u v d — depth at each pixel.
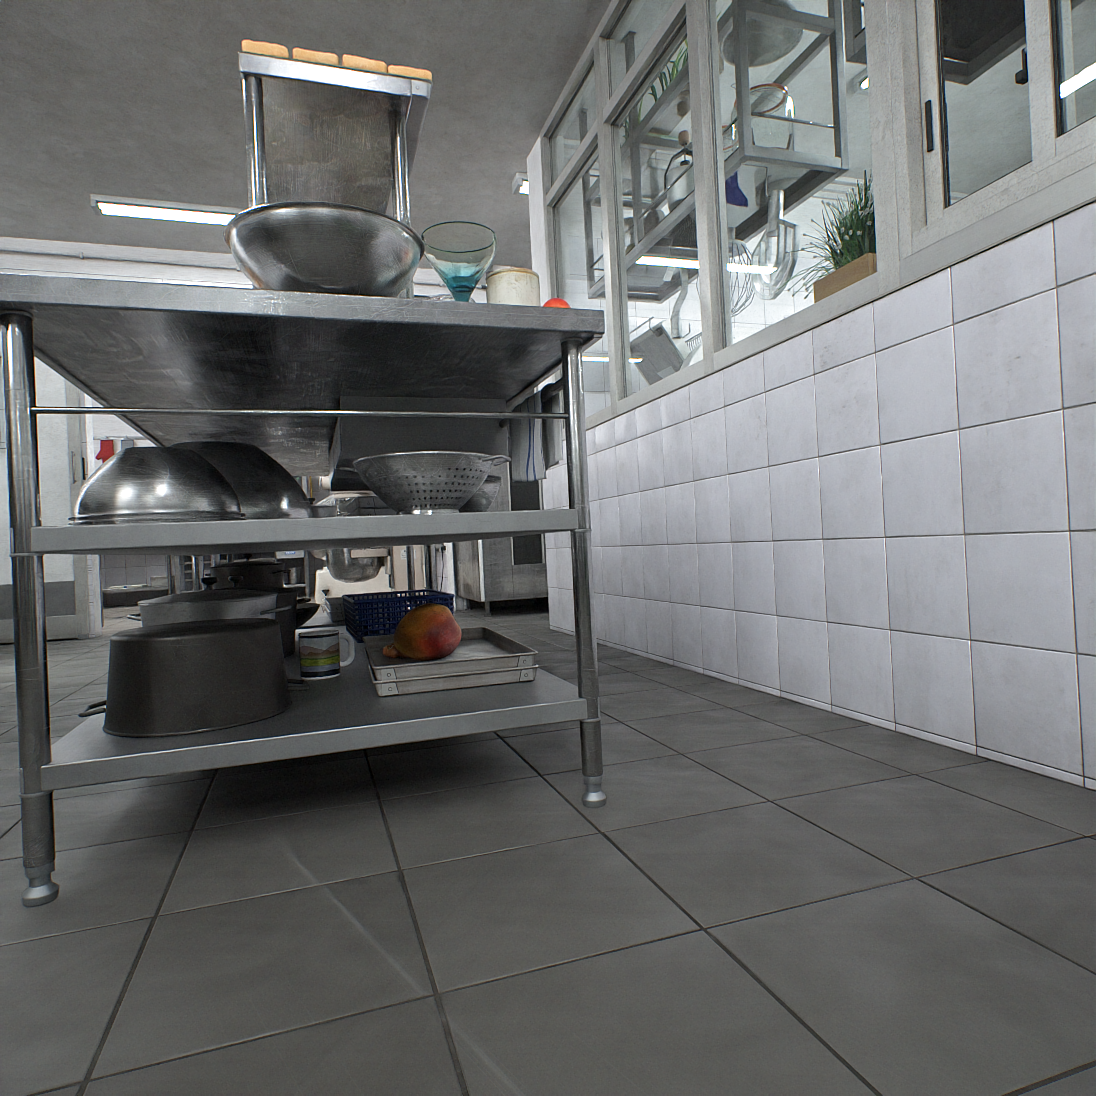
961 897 0.858
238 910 0.913
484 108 3.381
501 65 3.086
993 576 1.329
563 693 1.256
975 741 1.383
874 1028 0.641
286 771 1.494
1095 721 1.169
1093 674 1.168
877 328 1.568
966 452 1.372
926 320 1.445
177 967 0.792
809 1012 0.666
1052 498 1.219
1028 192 1.234
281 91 1.293
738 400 2.075
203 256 4.798
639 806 1.199
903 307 1.498
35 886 0.959
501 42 2.947
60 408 0.982
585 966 0.755
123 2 2.648
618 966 0.752
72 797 1.397
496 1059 0.625
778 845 1.024
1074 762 1.204
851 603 1.679
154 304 0.989
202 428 1.877
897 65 1.485
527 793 1.289
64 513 4.465
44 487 4.435
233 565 2.750
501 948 0.796
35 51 2.877
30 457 0.968
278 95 1.304
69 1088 0.618
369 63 1.372
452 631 1.494
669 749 1.515
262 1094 0.599
